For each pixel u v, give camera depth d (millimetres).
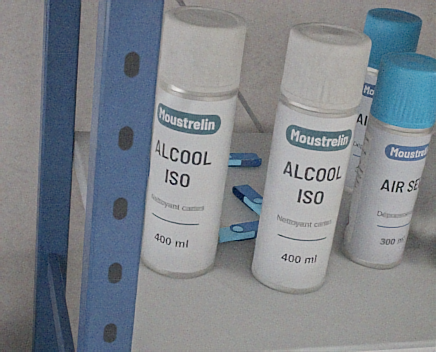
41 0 986
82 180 920
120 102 555
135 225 598
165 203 730
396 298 769
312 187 712
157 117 713
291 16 1068
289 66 689
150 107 562
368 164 779
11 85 1022
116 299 621
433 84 737
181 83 683
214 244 763
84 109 1057
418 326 734
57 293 961
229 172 956
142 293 729
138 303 716
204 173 716
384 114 754
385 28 867
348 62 669
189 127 696
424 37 1125
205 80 680
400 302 764
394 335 718
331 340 702
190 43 669
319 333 708
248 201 885
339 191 729
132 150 572
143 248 770
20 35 998
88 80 1042
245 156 974
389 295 772
